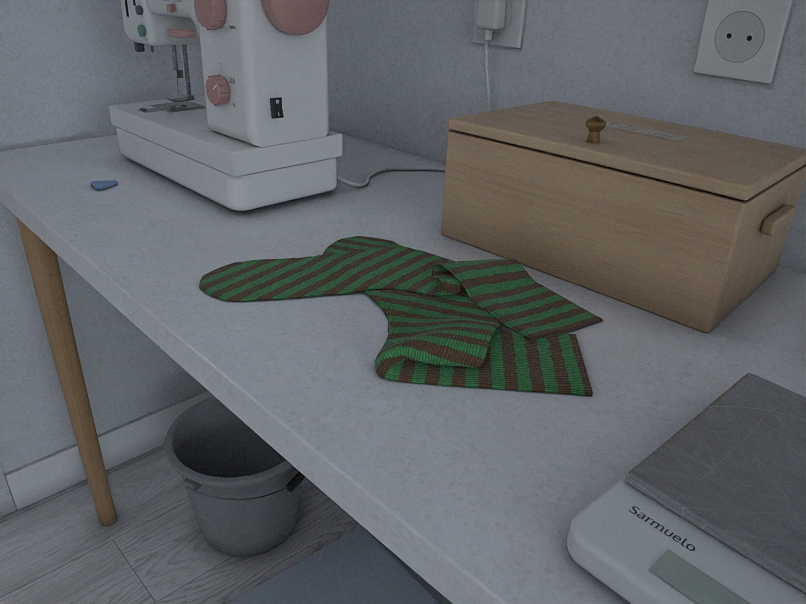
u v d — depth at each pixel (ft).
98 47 3.587
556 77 2.662
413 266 1.995
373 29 3.347
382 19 3.278
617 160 1.744
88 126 3.707
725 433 1.182
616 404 1.415
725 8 2.087
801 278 2.092
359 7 3.372
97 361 4.286
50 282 3.300
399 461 1.223
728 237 1.599
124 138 2.936
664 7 2.258
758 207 1.650
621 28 2.396
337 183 2.823
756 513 0.999
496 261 1.967
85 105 3.652
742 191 1.540
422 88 3.225
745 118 2.176
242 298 1.779
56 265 3.306
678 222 1.679
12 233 3.618
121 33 3.647
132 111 2.848
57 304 3.368
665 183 1.673
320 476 1.257
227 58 2.245
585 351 1.616
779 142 2.121
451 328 1.572
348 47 3.528
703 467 1.094
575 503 1.139
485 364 1.523
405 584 3.690
